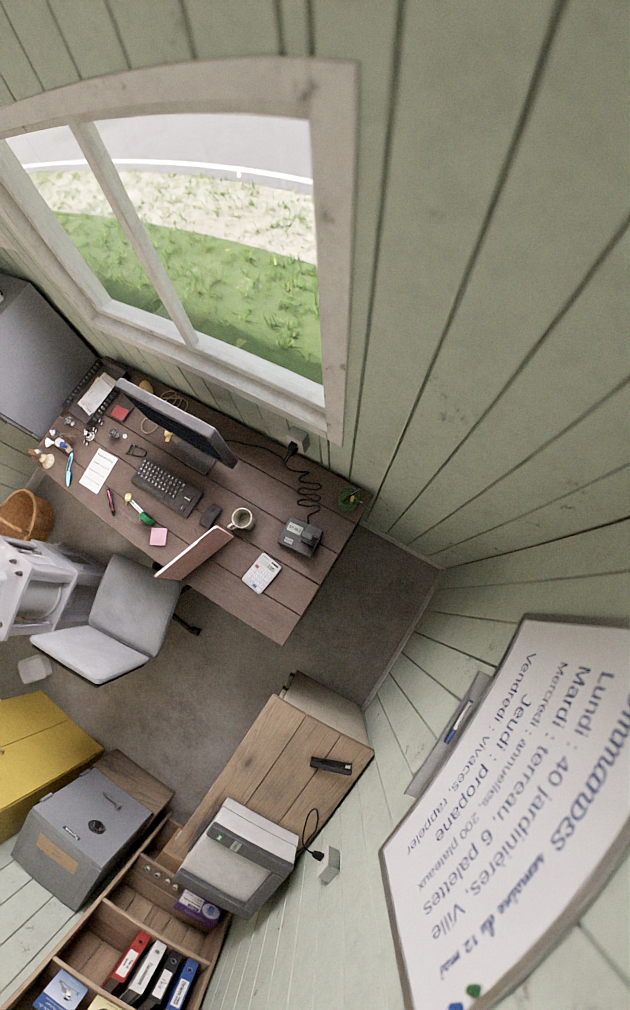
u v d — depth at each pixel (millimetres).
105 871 1099
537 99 181
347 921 590
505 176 279
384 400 846
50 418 1779
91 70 273
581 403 496
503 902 330
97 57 250
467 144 259
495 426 691
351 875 757
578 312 368
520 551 1167
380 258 474
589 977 147
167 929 1091
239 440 1586
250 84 269
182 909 1128
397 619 2085
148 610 1692
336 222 439
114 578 1725
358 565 2173
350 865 806
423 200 351
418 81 215
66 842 1031
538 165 241
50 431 1603
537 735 555
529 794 466
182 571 1369
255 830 1094
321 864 865
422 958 339
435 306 506
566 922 225
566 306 382
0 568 1371
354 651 2046
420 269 456
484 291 430
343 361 775
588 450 575
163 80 280
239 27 201
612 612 566
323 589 2144
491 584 1273
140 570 1738
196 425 1148
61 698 1985
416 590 2123
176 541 1481
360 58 211
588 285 327
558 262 327
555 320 414
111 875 1266
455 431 794
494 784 567
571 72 142
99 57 250
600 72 128
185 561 1305
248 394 1259
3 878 846
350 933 541
